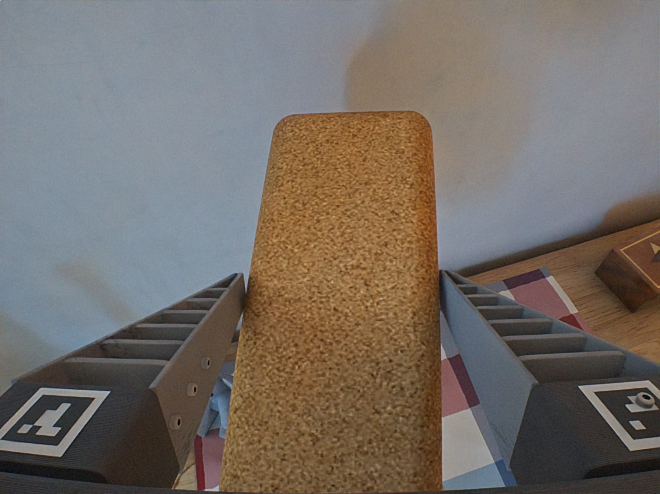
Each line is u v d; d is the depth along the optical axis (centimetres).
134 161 26.3
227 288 13.9
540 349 9.9
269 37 22.4
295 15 21.8
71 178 25.8
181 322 12.0
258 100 25.5
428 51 25.9
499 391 9.5
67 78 20.7
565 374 9.0
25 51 18.8
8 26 17.6
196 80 23.2
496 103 31.1
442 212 40.8
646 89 34.2
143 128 24.6
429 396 12.8
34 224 27.7
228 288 13.9
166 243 33.3
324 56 24.3
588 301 46.7
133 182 27.6
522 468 8.1
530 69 29.2
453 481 35.5
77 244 30.5
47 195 26.2
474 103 30.5
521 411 8.2
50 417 6.9
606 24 27.4
